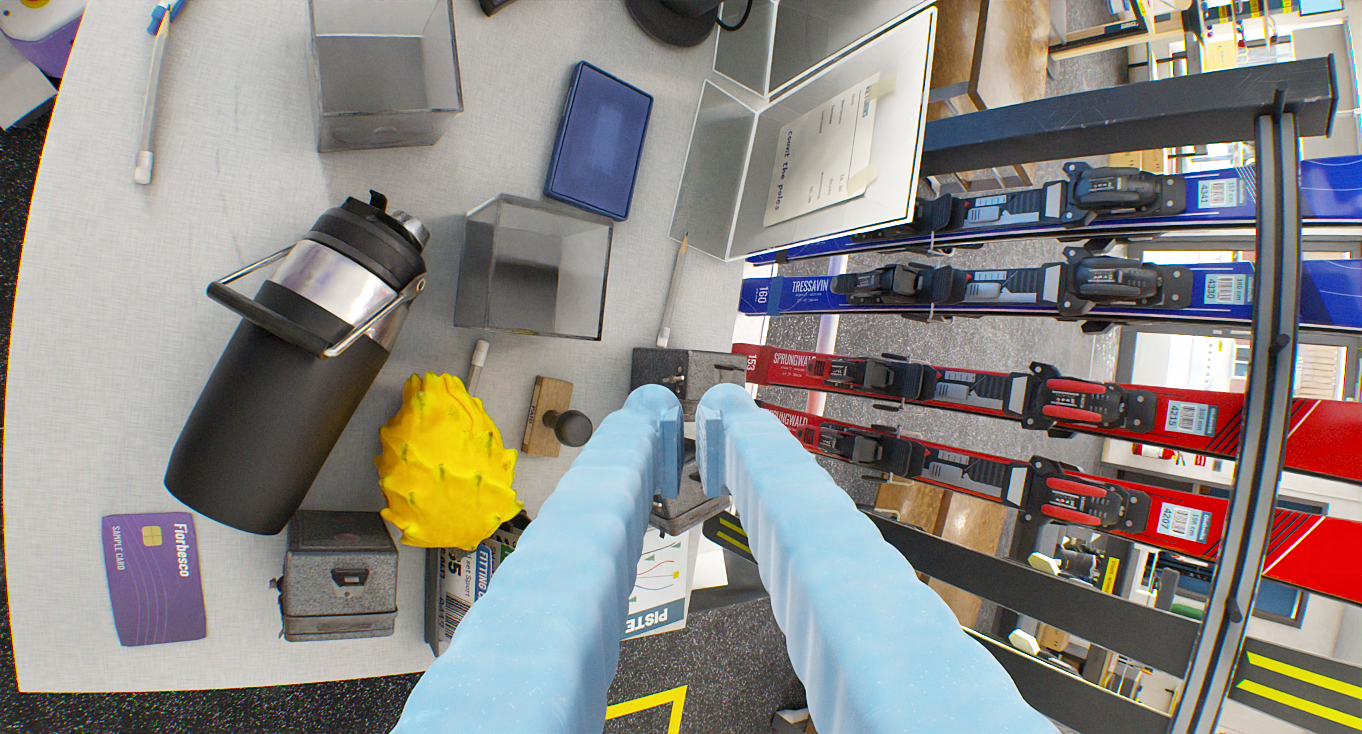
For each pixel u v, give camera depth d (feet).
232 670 0.917
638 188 1.436
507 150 1.206
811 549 0.408
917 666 0.265
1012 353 10.026
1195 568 20.980
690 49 1.489
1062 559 8.563
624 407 0.885
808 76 5.698
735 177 1.641
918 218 3.086
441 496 0.936
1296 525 1.524
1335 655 10.045
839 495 0.514
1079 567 8.350
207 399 0.729
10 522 0.658
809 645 0.362
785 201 1.391
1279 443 1.518
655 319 1.513
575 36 1.271
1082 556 8.420
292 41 0.894
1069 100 2.216
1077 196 2.255
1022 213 2.647
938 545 2.867
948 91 5.584
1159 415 2.023
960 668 0.260
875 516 3.256
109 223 0.742
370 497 1.092
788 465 0.605
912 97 1.040
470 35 1.114
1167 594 10.415
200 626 0.876
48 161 0.660
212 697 2.808
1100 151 2.319
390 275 0.888
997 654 2.450
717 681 5.747
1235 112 1.680
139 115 0.747
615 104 1.326
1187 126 1.888
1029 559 2.543
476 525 0.984
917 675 0.258
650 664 5.122
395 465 0.957
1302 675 1.384
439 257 1.141
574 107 1.259
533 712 0.241
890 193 1.053
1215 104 1.715
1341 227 1.509
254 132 0.880
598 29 1.306
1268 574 1.574
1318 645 10.680
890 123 1.089
